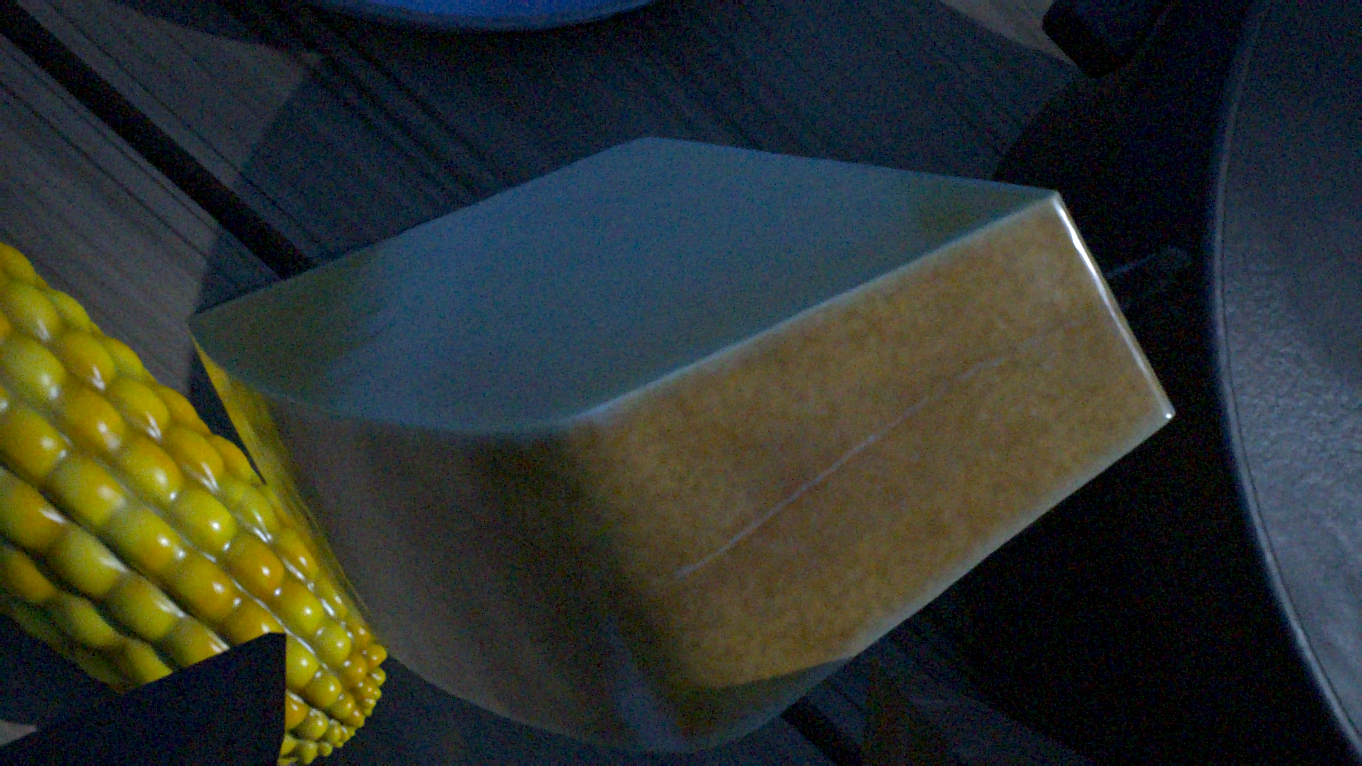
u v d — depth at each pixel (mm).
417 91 437
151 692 172
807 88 480
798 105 478
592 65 456
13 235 395
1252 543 333
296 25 428
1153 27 405
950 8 502
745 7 476
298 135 424
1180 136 355
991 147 500
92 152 405
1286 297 370
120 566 353
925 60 496
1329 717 333
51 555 350
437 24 417
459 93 441
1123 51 388
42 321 353
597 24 434
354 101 430
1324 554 363
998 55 506
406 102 435
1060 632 393
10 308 351
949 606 470
